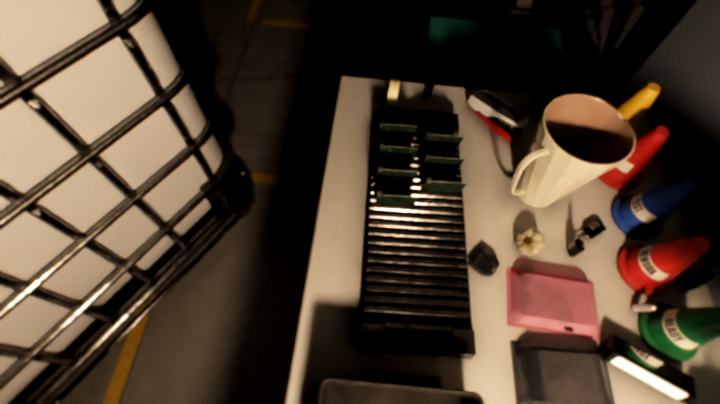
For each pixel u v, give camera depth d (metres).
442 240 0.668
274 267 1.539
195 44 2.120
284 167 1.765
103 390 1.309
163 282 1.381
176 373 1.343
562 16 2.372
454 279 0.631
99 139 0.910
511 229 0.708
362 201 0.723
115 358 1.358
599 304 0.648
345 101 0.838
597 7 0.628
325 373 0.580
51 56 0.734
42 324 1.067
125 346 1.377
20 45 0.684
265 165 1.766
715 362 0.612
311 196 1.699
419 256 0.651
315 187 1.720
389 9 2.333
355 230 0.694
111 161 0.970
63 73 0.768
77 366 1.236
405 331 0.611
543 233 0.707
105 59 0.822
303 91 1.990
